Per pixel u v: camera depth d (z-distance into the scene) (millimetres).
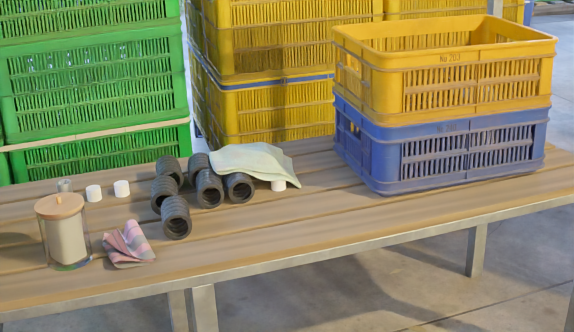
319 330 1776
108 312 1883
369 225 1228
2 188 1447
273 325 1805
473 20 1544
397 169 1304
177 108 2146
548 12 5833
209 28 2324
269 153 1430
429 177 1326
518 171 1383
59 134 2041
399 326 1774
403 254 2122
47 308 1057
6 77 1928
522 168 1389
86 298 1073
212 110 2514
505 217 1304
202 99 2704
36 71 1953
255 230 1229
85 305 1077
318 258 1191
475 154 1345
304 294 1939
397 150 1288
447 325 1765
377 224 1230
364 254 2134
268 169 1377
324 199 1337
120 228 1254
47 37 1928
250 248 1168
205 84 2578
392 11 2301
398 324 1782
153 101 2113
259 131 2322
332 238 1189
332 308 1867
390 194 1316
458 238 2199
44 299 1049
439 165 1431
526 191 1329
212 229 1238
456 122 1301
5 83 1933
